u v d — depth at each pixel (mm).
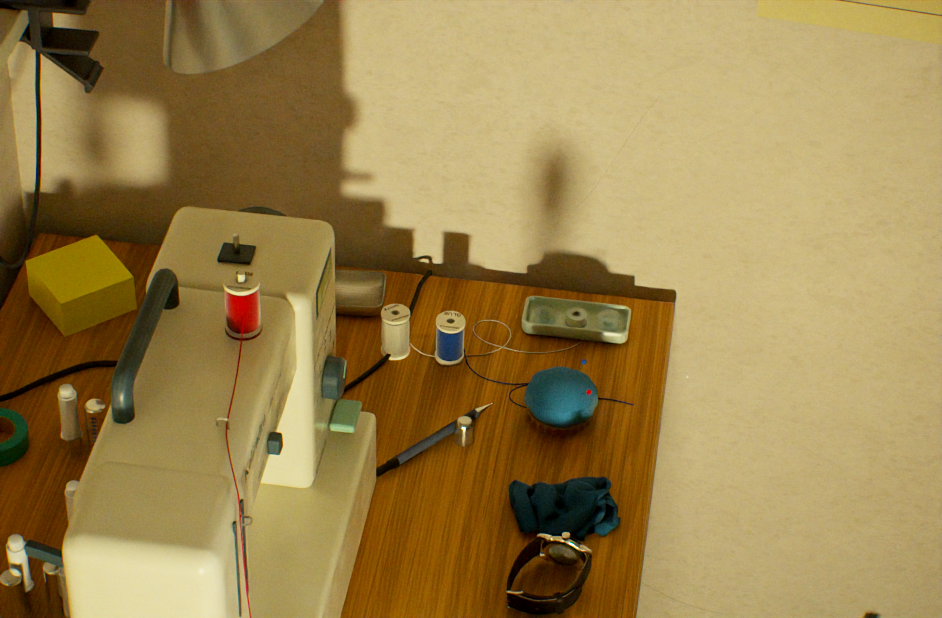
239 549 1554
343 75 2095
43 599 1846
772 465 2317
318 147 2150
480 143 2121
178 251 1751
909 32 1976
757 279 2173
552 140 2108
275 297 1713
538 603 1837
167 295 1660
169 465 1562
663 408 2290
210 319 1687
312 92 2112
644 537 1927
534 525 1918
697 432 2303
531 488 1940
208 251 1752
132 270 2190
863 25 1980
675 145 2092
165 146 2174
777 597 2432
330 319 1817
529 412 2028
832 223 2121
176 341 1666
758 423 2285
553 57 2051
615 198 2138
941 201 2088
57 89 2150
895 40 1989
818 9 1977
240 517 1540
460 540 1916
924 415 2248
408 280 2190
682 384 2267
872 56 2003
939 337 2185
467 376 2082
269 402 1646
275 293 1716
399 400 2054
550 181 2137
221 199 2204
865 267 2147
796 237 2137
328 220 2202
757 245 2149
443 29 2049
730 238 2148
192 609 1515
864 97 2030
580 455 2004
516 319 2149
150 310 1636
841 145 2066
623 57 2041
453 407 2048
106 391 2050
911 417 2252
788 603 2436
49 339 2105
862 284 2159
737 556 2403
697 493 2355
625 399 2064
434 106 2103
